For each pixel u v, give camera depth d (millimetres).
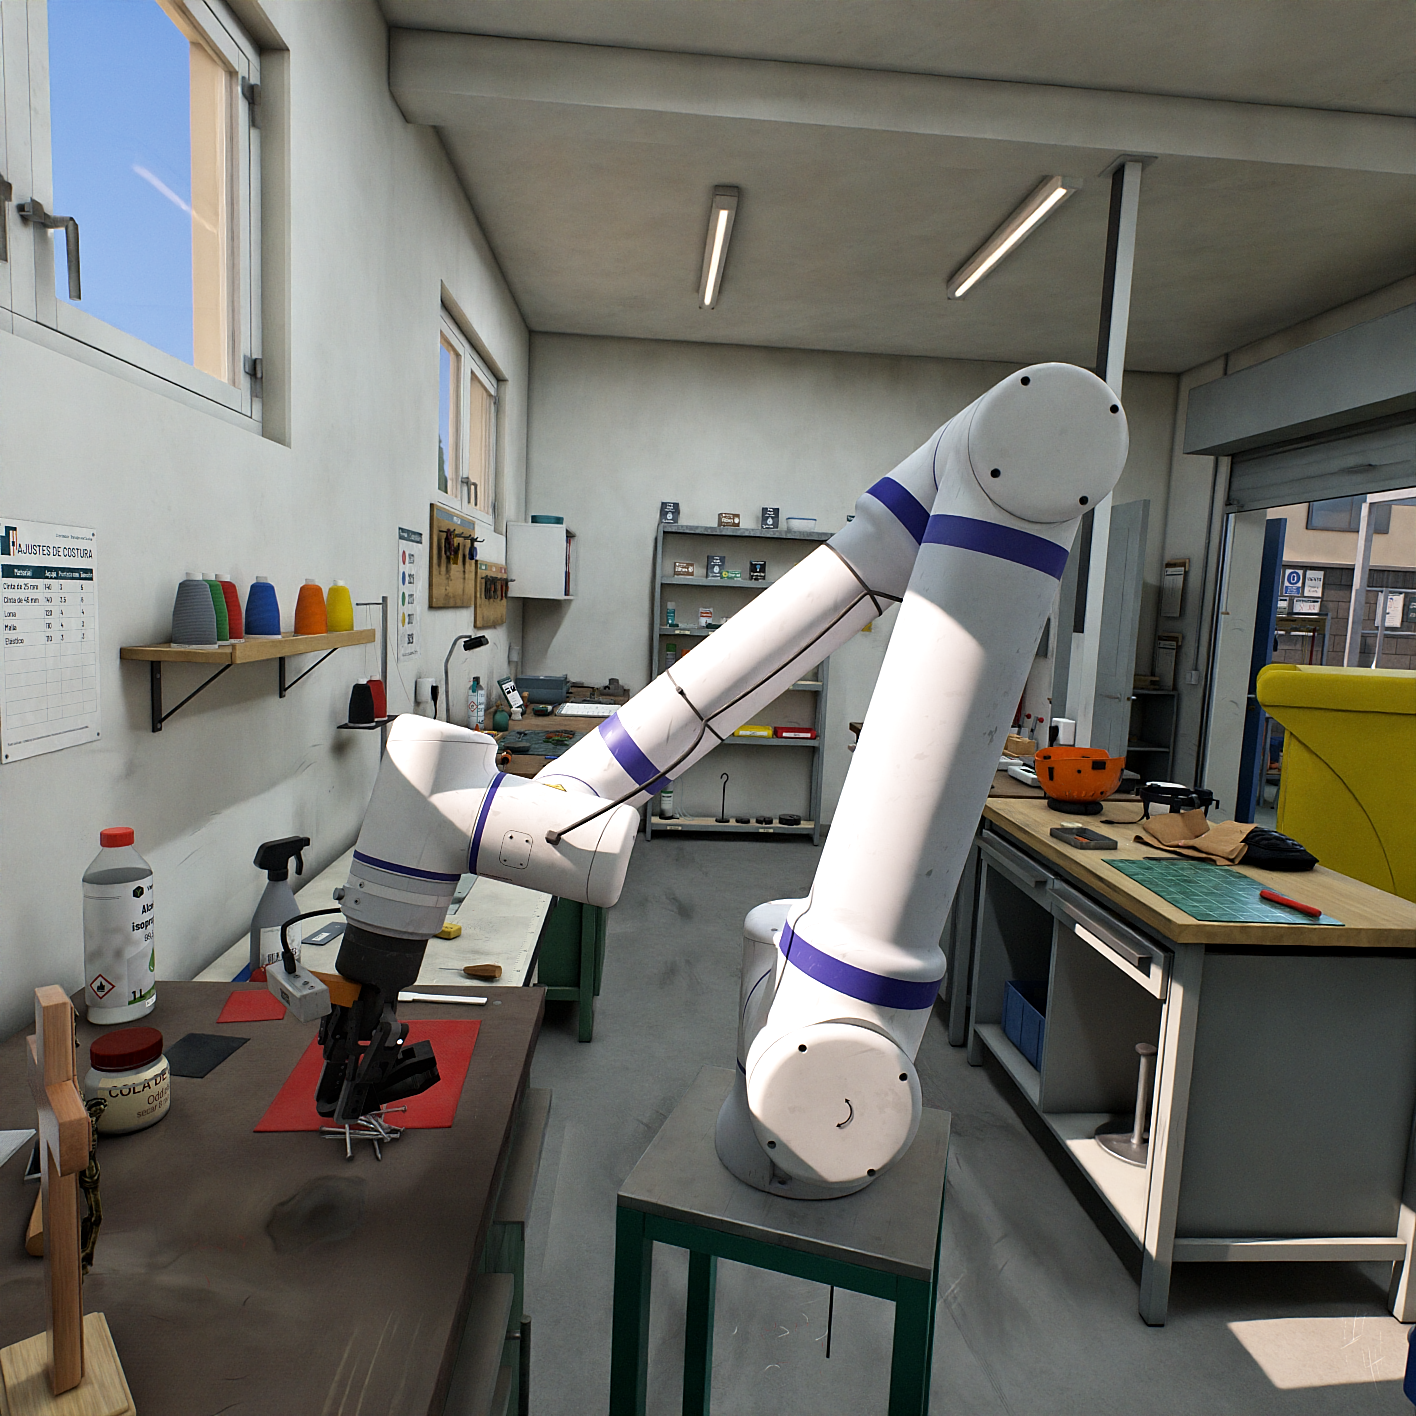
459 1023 1252
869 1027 850
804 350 5741
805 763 6027
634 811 905
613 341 5659
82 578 1306
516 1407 1332
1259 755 5668
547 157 3368
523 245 4236
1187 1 2361
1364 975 1978
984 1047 3239
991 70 2700
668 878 5022
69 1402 631
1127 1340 1952
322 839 2332
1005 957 3045
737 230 3951
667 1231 1021
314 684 2235
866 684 5997
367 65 2449
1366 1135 2020
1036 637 853
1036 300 4655
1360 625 11156
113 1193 879
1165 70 2661
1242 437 4765
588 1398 1751
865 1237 978
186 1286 768
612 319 5308
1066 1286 2102
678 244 4138
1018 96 2757
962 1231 2272
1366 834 3605
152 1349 704
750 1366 1841
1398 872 3549
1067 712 3108
